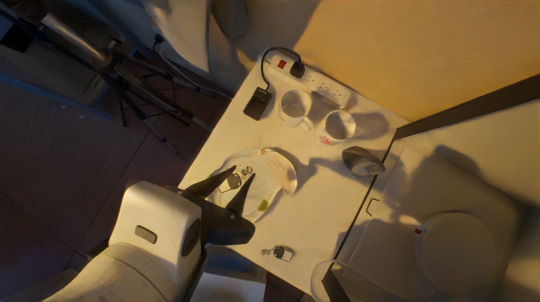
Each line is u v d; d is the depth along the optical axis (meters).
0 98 1.340
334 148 0.531
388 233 0.489
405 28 0.320
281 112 0.462
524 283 0.429
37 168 1.264
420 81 0.404
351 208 0.509
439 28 0.289
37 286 0.894
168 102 0.612
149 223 0.139
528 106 0.263
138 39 1.225
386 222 0.493
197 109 1.326
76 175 1.258
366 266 0.477
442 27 0.285
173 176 1.260
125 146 1.288
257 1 0.439
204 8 0.290
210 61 0.942
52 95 0.918
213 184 0.298
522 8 0.211
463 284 0.429
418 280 0.472
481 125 0.348
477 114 0.297
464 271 0.434
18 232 1.200
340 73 0.524
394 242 0.486
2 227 1.203
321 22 0.403
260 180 0.511
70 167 1.266
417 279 0.472
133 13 0.868
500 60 0.277
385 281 0.472
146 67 0.592
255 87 0.556
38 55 1.112
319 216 0.505
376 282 0.472
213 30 0.658
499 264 0.476
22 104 1.332
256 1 0.440
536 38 0.227
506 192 0.498
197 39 0.373
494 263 0.436
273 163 0.517
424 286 0.470
